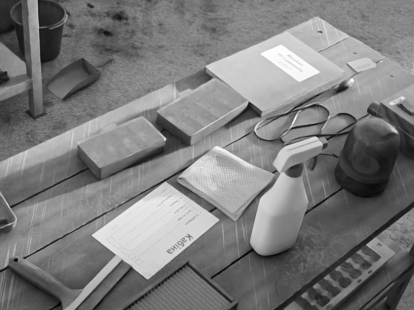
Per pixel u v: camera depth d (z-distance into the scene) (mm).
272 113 1714
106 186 1477
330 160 1614
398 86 1853
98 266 1326
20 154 1517
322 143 1250
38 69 2636
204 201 1477
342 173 1539
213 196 1479
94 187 1471
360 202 1528
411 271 2118
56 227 1383
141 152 1520
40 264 1315
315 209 1498
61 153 1533
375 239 2112
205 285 1293
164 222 1422
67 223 1393
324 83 1820
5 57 2727
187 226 1421
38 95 2715
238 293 1319
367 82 1850
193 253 1374
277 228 1327
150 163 1541
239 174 1539
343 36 1999
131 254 1354
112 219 1413
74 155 1533
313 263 1391
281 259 1389
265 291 1329
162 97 1711
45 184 1462
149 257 1354
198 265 1355
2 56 2730
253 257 1385
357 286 1979
